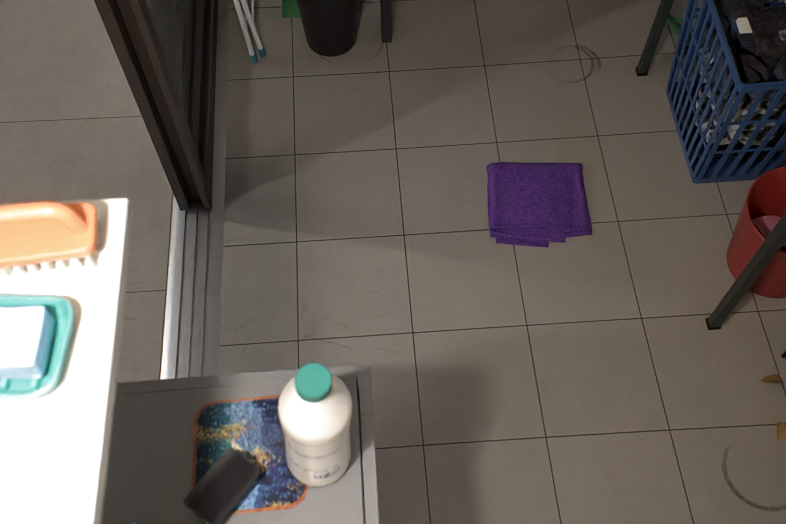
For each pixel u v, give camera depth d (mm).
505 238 2370
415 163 2513
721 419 2122
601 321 2254
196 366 2192
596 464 2067
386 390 2162
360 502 1111
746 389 2160
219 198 2450
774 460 2073
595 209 2428
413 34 2766
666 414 2128
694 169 2489
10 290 770
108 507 1112
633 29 2767
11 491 682
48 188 2475
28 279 775
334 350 2217
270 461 1136
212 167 2488
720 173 2481
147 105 2032
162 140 2147
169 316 2266
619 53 2717
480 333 2239
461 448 2087
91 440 701
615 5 2819
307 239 2385
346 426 981
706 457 2076
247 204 2445
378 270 2334
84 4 2834
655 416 2126
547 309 2272
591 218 2413
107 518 1105
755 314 2263
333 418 951
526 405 2140
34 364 697
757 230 2097
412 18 2801
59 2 2838
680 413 2130
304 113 2608
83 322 753
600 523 2000
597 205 2435
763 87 2066
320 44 2673
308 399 913
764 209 2314
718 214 2417
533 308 2274
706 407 2137
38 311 716
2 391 718
